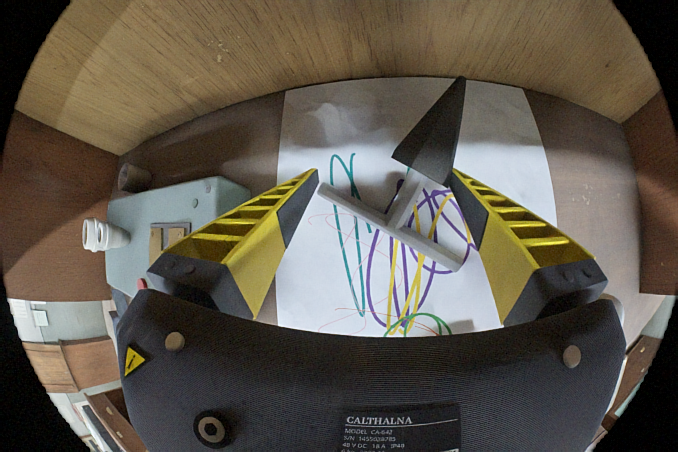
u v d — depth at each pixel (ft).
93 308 4.206
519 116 0.491
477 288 0.463
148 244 0.492
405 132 0.548
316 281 0.537
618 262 0.328
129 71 0.352
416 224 0.513
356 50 0.487
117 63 0.293
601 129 0.399
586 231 0.399
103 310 4.711
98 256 0.687
